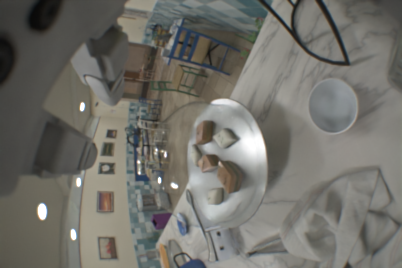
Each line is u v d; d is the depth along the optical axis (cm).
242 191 22.4
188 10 135.6
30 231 94.0
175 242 70.7
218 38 212.2
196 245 52.1
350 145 14.3
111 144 493.3
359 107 12.9
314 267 14.1
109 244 242.5
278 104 26.8
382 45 7.2
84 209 278.7
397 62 5.2
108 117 608.8
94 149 9.0
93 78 6.9
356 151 13.3
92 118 562.6
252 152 21.4
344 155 15.1
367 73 10.9
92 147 8.5
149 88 879.4
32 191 132.2
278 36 25.4
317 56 17.9
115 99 10.3
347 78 14.2
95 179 361.7
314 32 17.9
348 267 8.2
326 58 17.0
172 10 155.1
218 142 26.4
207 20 163.7
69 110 319.2
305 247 13.9
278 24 24.9
